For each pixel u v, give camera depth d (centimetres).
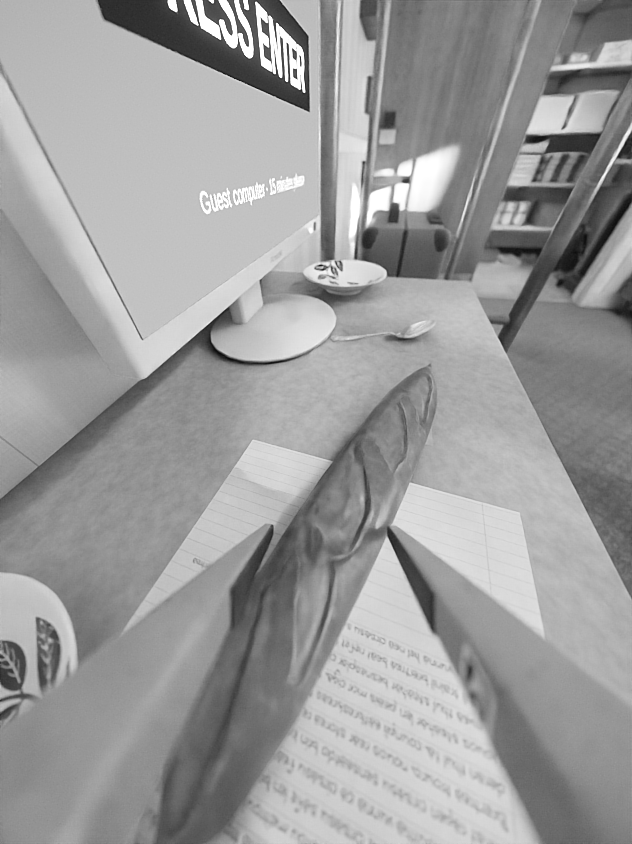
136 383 29.7
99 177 12.0
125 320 14.5
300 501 19.2
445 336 36.2
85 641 13.8
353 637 13.7
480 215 189.0
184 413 26.1
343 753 11.0
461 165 172.3
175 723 5.8
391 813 10.0
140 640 6.7
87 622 14.4
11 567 16.4
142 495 19.7
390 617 14.3
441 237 63.0
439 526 17.7
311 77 34.4
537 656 6.1
